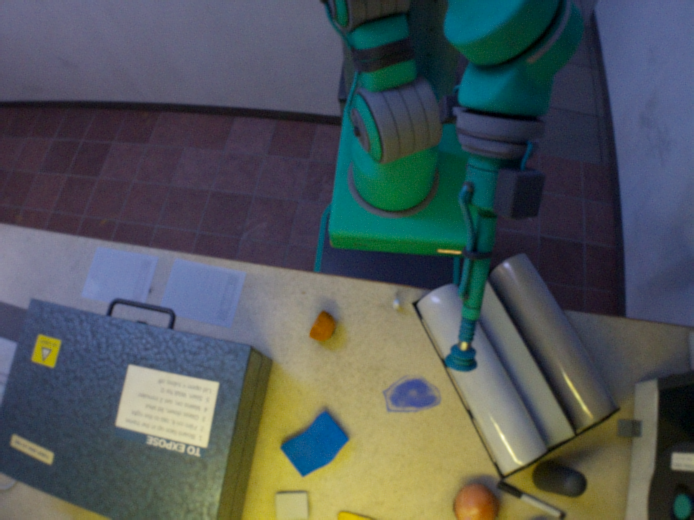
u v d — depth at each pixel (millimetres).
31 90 2037
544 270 1764
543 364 710
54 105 2149
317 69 1703
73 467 586
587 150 1948
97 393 623
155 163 2009
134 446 596
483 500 634
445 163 845
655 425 652
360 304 819
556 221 1834
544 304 718
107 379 630
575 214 1841
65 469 584
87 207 1948
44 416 612
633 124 1710
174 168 1993
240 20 1503
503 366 722
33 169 2046
